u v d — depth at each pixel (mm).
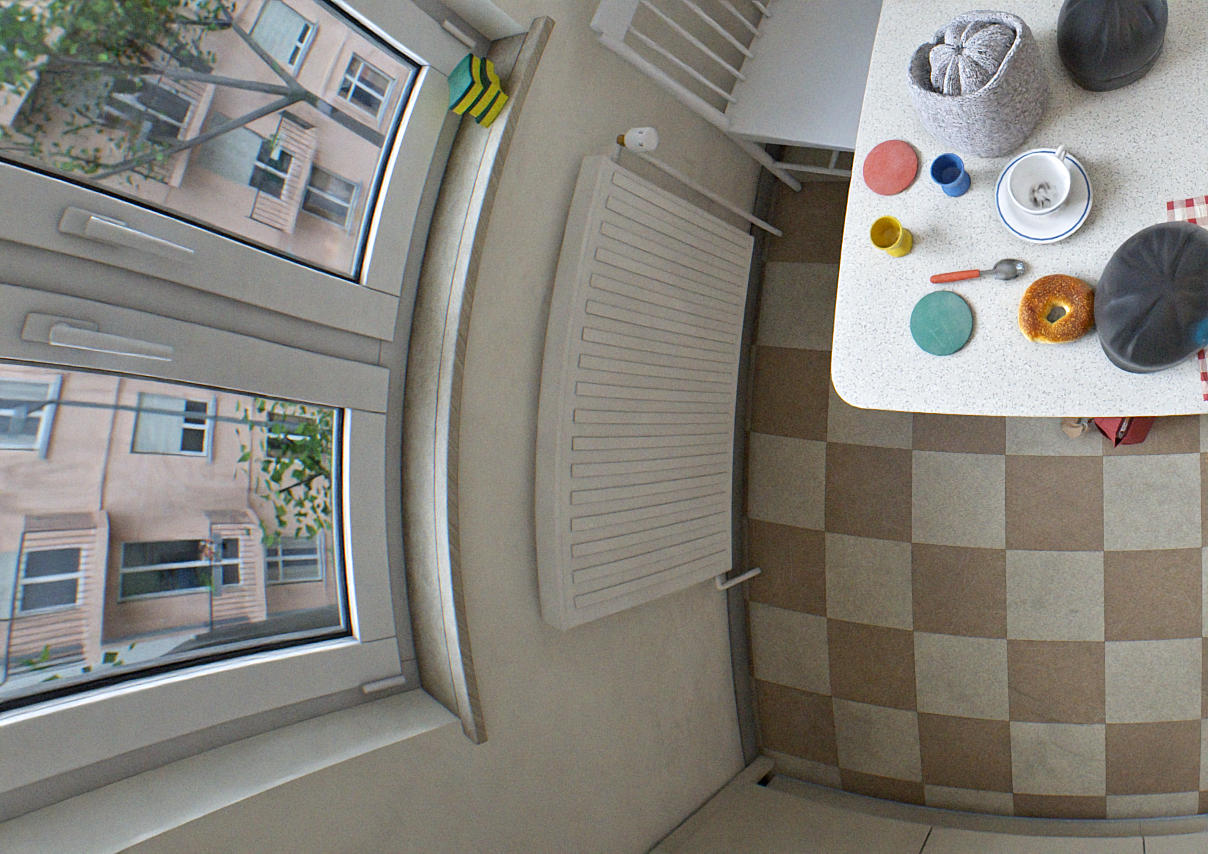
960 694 1129
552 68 785
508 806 279
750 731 1014
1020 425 1391
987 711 1112
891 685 1129
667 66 1133
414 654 319
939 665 1158
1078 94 871
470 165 626
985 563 1263
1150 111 860
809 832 737
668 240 1037
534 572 589
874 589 1228
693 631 968
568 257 779
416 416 476
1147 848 815
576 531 656
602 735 566
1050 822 970
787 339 1461
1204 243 673
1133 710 1116
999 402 715
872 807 942
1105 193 815
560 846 314
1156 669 1159
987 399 716
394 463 429
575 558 634
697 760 786
